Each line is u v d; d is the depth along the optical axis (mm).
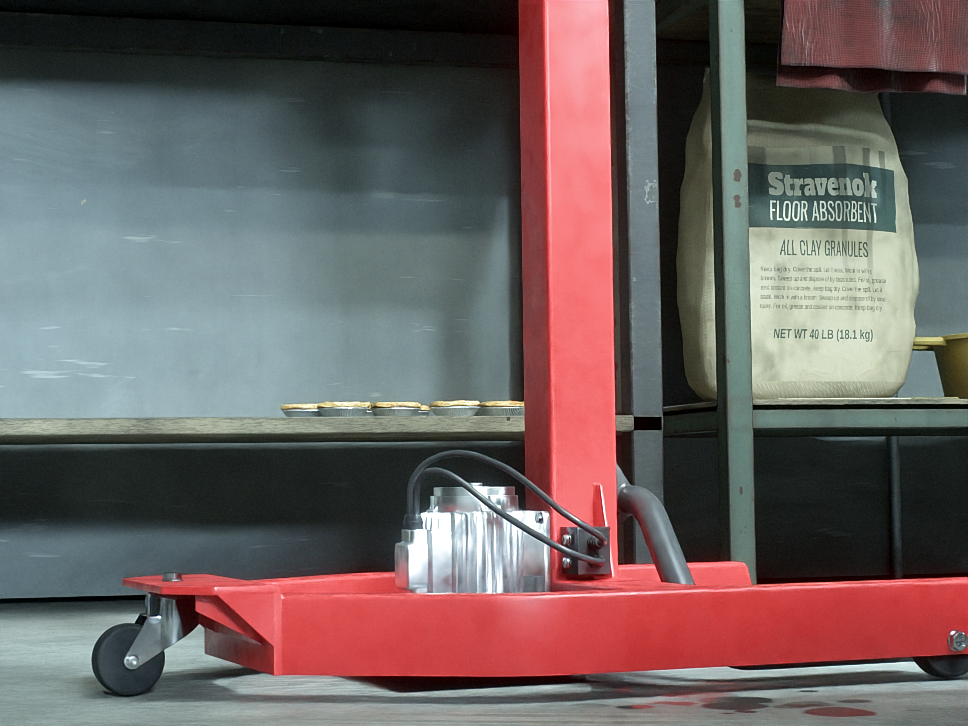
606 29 1837
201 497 3048
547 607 1565
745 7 2990
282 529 3076
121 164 3050
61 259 3019
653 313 2656
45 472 2993
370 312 3132
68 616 2689
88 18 2983
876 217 2954
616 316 3138
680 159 3278
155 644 1654
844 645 1661
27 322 3000
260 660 1628
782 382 2891
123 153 3052
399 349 3140
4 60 3017
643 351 2649
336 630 1586
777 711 1496
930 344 3014
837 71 2682
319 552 3088
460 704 1570
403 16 3019
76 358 3015
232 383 3071
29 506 2984
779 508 3282
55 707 1585
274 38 3051
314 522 3089
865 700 1551
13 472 2981
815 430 3216
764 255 2882
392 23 3065
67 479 3000
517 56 3146
